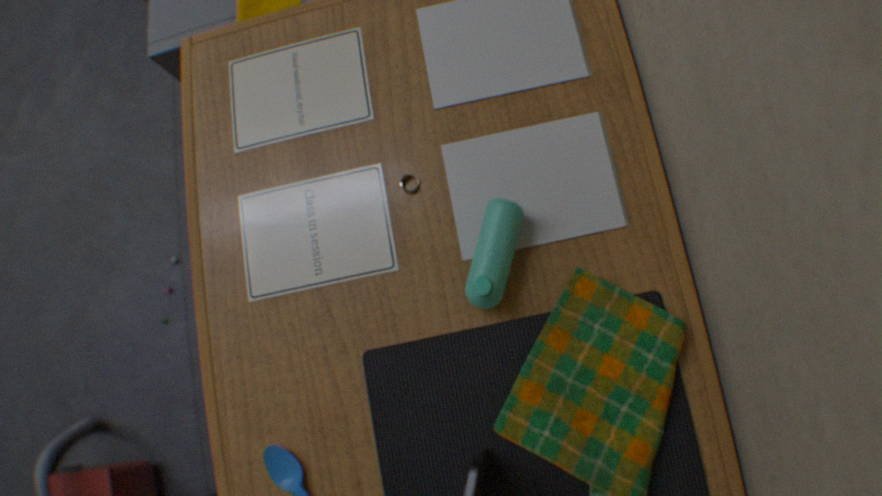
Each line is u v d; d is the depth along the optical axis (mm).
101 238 1413
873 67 225
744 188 392
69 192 1444
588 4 614
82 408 1333
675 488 517
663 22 483
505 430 531
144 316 1367
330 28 626
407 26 621
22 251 1422
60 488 1109
